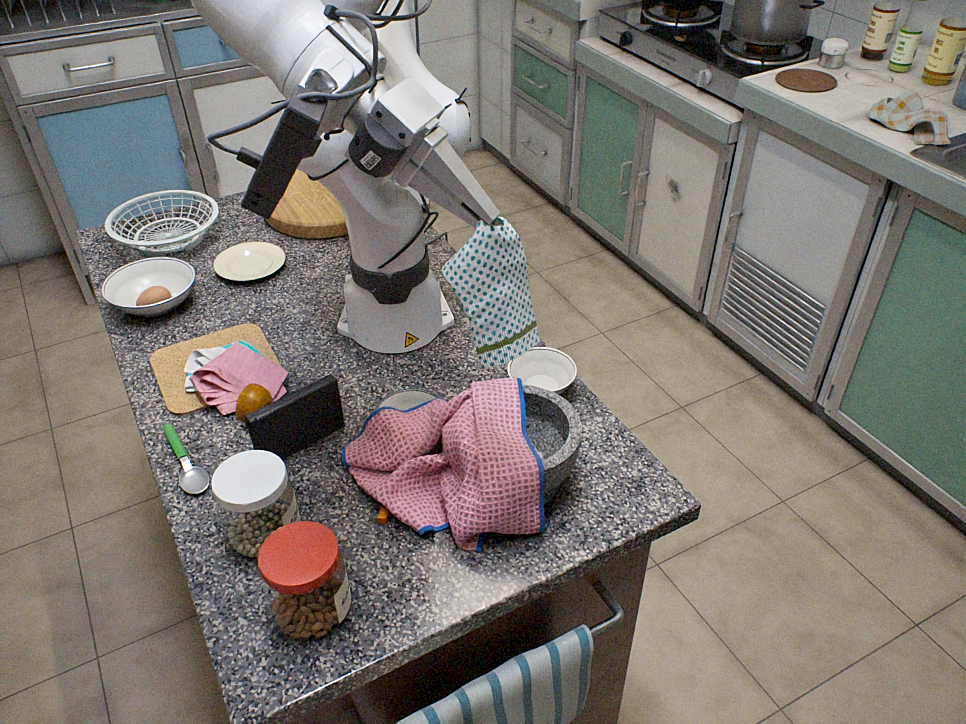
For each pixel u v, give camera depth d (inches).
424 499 40.62
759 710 66.12
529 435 42.40
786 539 78.93
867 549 78.02
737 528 79.95
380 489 40.07
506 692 38.51
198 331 51.93
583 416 45.74
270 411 41.18
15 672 69.27
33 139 93.90
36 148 94.57
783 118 79.45
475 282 30.50
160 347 50.73
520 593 37.12
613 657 49.22
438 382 48.03
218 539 39.46
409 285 47.77
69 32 90.40
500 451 37.84
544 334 103.54
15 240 115.21
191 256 58.61
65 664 69.73
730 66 88.51
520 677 38.75
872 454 86.49
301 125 24.40
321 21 27.71
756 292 92.20
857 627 71.75
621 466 42.84
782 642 70.66
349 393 47.35
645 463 42.99
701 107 89.24
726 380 96.56
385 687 38.25
